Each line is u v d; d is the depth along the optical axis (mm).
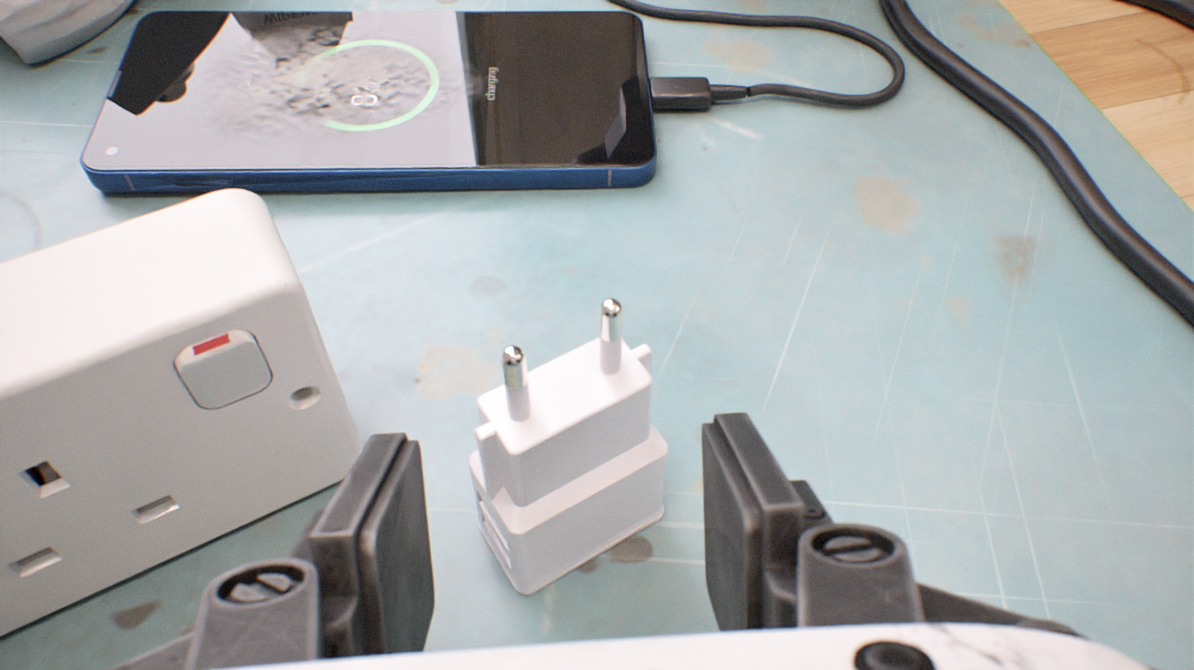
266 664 90
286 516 212
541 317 246
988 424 228
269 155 267
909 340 243
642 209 270
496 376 235
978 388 234
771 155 284
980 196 274
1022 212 271
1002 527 212
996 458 222
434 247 261
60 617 198
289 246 260
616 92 288
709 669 72
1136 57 318
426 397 231
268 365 190
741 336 243
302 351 178
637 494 196
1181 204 273
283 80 286
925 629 78
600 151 272
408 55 296
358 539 114
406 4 328
